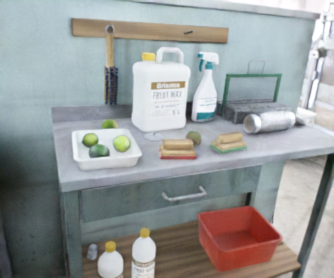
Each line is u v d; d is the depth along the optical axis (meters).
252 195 1.585
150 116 1.023
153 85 0.987
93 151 0.768
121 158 0.759
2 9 0.902
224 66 1.280
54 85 1.043
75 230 0.779
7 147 1.057
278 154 0.953
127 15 1.053
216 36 1.195
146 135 0.999
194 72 1.235
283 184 2.491
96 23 1.007
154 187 0.817
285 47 1.369
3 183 1.097
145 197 0.818
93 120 1.128
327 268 1.626
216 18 1.186
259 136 1.086
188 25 1.136
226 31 1.204
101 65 1.080
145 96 0.996
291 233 1.898
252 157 0.914
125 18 1.054
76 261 0.816
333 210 2.171
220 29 1.191
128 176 0.767
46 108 1.061
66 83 1.056
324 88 5.108
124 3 1.035
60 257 1.310
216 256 1.212
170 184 0.835
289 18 1.320
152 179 0.807
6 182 1.100
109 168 0.775
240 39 1.263
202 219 1.383
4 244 1.121
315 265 1.644
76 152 0.769
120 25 1.039
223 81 1.306
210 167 0.864
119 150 0.841
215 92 1.191
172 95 1.037
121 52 1.091
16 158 1.083
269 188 1.680
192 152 0.856
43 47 0.987
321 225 1.994
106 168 0.771
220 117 1.277
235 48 1.269
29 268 1.269
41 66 1.005
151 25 1.080
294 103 1.517
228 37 1.238
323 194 1.156
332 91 4.966
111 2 1.017
